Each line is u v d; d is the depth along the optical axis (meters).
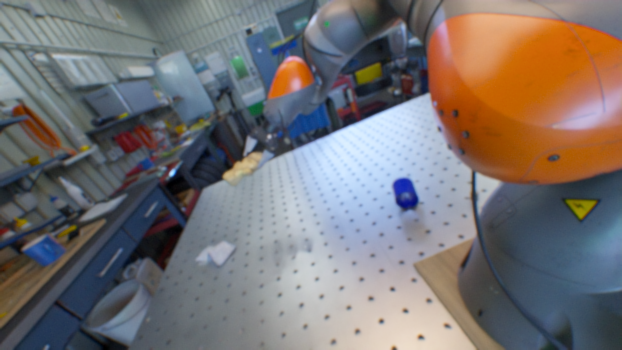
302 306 0.549
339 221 0.736
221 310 0.607
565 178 0.201
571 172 0.192
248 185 1.220
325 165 1.099
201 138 2.793
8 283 0.831
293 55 4.859
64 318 0.772
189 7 4.224
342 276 0.566
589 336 0.269
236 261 0.749
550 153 0.182
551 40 0.178
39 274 0.824
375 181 0.849
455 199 0.643
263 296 0.598
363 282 0.533
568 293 0.268
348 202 0.801
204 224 1.033
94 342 1.331
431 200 0.672
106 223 1.098
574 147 0.174
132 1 3.798
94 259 0.949
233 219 0.980
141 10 3.999
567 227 0.258
